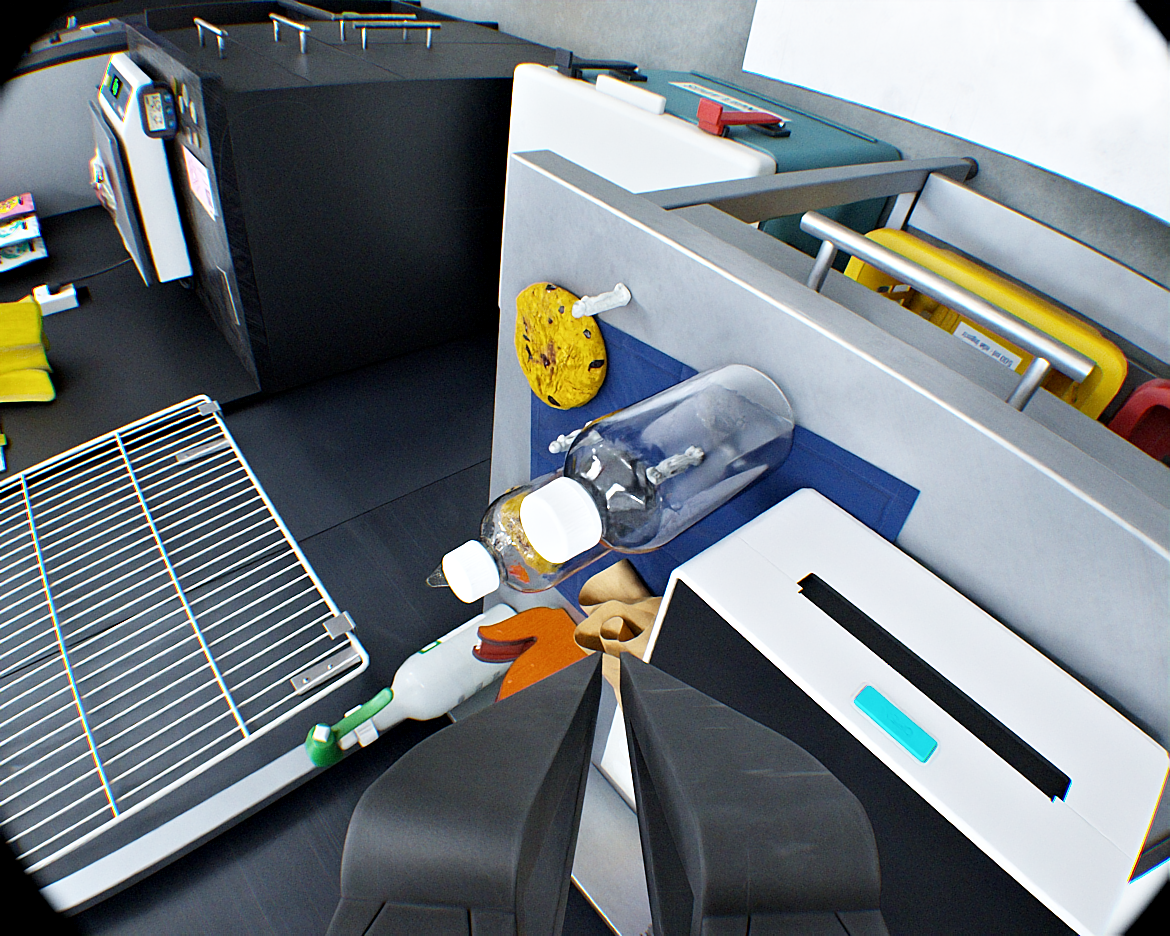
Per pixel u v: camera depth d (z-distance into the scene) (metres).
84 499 0.789
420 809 0.064
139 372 0.971
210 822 0.511
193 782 0.567
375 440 0.972
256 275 0.867
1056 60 0.235
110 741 0.548
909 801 0.188
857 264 0.666
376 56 0.949
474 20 1.503
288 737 0.621
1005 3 0.240
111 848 0.503
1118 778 0.189
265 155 0.775
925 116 0.287
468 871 0.060
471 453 0.985
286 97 0.748
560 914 0.091
